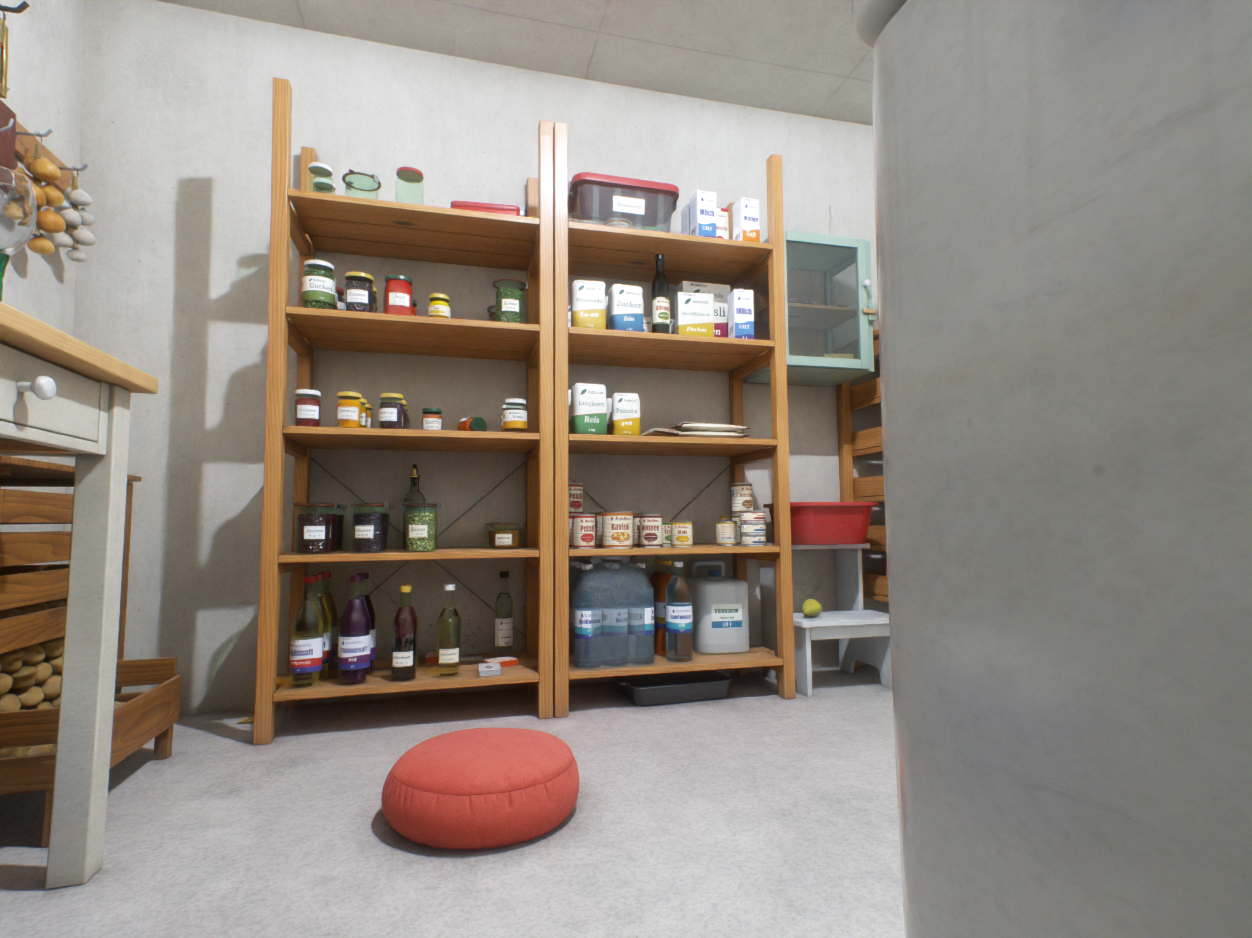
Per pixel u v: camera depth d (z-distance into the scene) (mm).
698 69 2547
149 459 2127
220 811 1383
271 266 1886
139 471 2118
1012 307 210
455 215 2031
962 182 231
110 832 1303
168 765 1656
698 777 1523
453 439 2028
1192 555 159
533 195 2460
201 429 2169
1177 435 163
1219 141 156
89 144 2153
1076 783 188
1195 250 160
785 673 2193
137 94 2198
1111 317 179
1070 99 192
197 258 2204
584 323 2140
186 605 2123
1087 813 185
